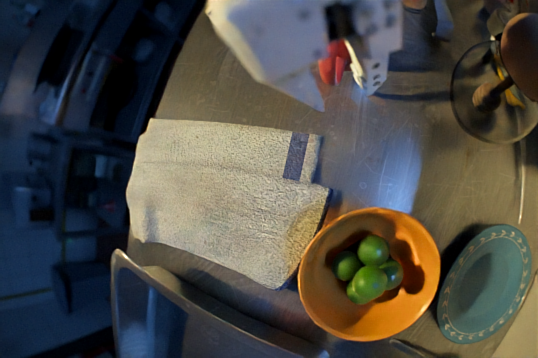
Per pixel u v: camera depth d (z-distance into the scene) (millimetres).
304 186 203
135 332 262
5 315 691
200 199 244
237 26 54
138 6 888
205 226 228
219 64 260
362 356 172
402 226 149
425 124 168
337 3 54
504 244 117
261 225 216
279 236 206
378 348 167
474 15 127
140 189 284
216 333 239
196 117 267
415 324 156
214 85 260
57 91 738
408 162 174
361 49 79
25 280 1009
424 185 167
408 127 175
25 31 601
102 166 1397
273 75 80
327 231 154
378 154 186
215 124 247
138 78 1362
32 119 949
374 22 56
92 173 1331
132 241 305
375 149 187
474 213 143
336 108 203
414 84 172
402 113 177
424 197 167
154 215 269
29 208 746
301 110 216
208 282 247
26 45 637
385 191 182
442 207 159
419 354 140
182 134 265
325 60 140
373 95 189
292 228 203
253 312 223
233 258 211
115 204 1359
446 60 155
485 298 122
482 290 126
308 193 201
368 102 190
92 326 1285
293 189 205
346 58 174
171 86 291
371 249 148
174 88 288
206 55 270
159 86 1508
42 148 916
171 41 1278
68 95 770
